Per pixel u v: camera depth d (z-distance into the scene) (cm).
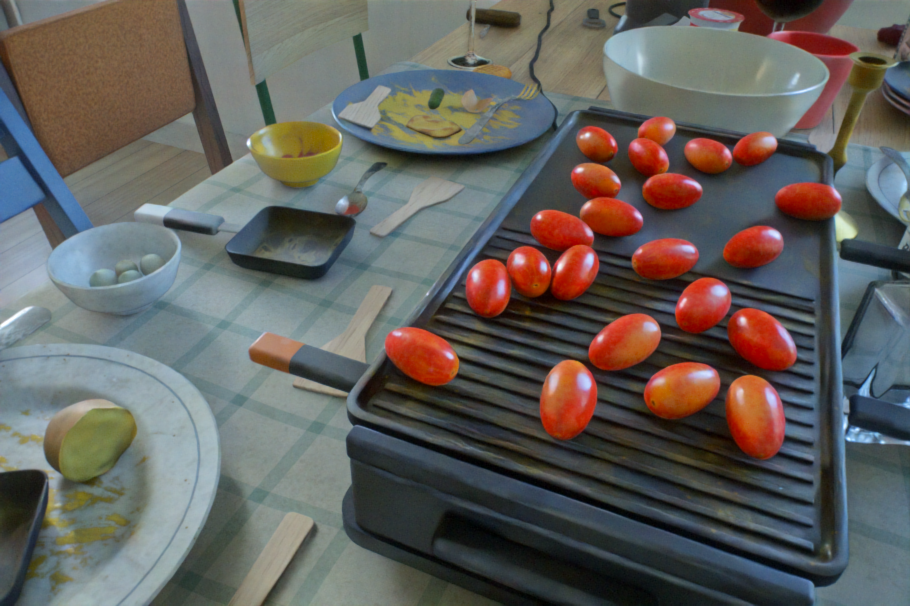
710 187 54.4
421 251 63.3
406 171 76.2
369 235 65.3
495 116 87.4
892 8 151.2
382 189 72.7
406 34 198.1
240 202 68.8
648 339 35.5
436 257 62.6
